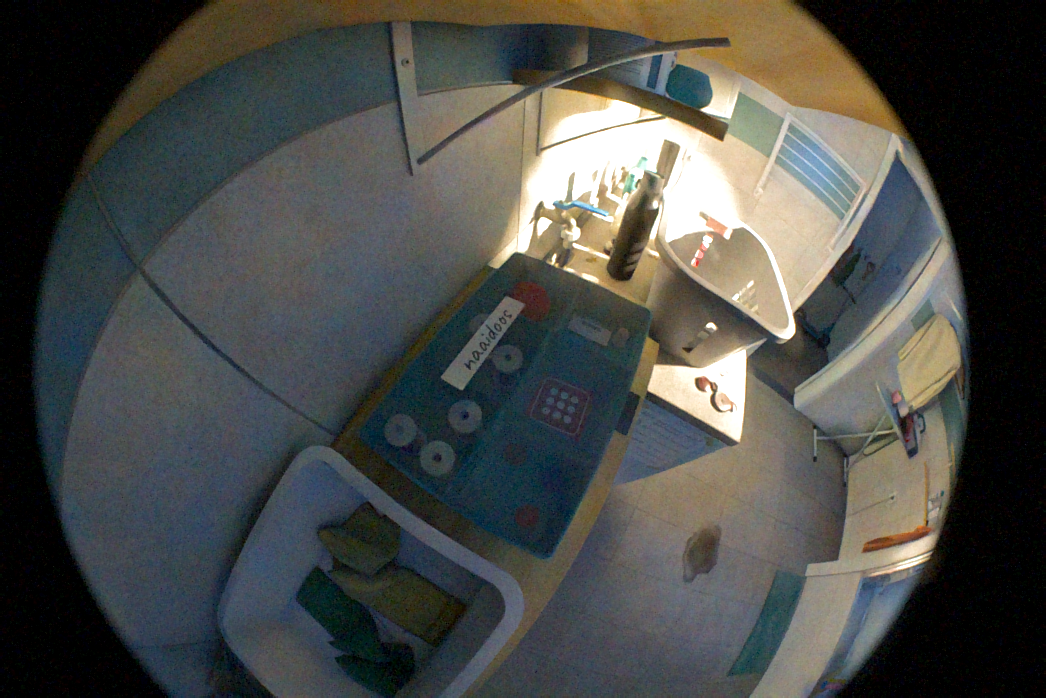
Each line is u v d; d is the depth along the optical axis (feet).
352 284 0.643
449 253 0.967
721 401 1.550
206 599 0.293
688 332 1.469
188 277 0.241
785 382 4.954
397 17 0.197
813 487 3.394
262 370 0.484
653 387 1.639
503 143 0.847
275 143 0.263
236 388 0.426
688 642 2.343
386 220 0.630
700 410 1.550
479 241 1.107
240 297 0.368
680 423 1.679
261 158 0.261
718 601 2.677
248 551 0.380
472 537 0.706
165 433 0.251
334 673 0.367
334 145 0.374
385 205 0.598
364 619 0.514
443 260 0.958
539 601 0.603
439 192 0.741
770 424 4.397
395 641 0.502
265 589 0.410
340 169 0.425
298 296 0.506
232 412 0.428
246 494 0.508
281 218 0.373
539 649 2.669
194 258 0.238
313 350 0.617
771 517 3.323
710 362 1.578
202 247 0.245
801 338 5.820
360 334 0.761
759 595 2.464
